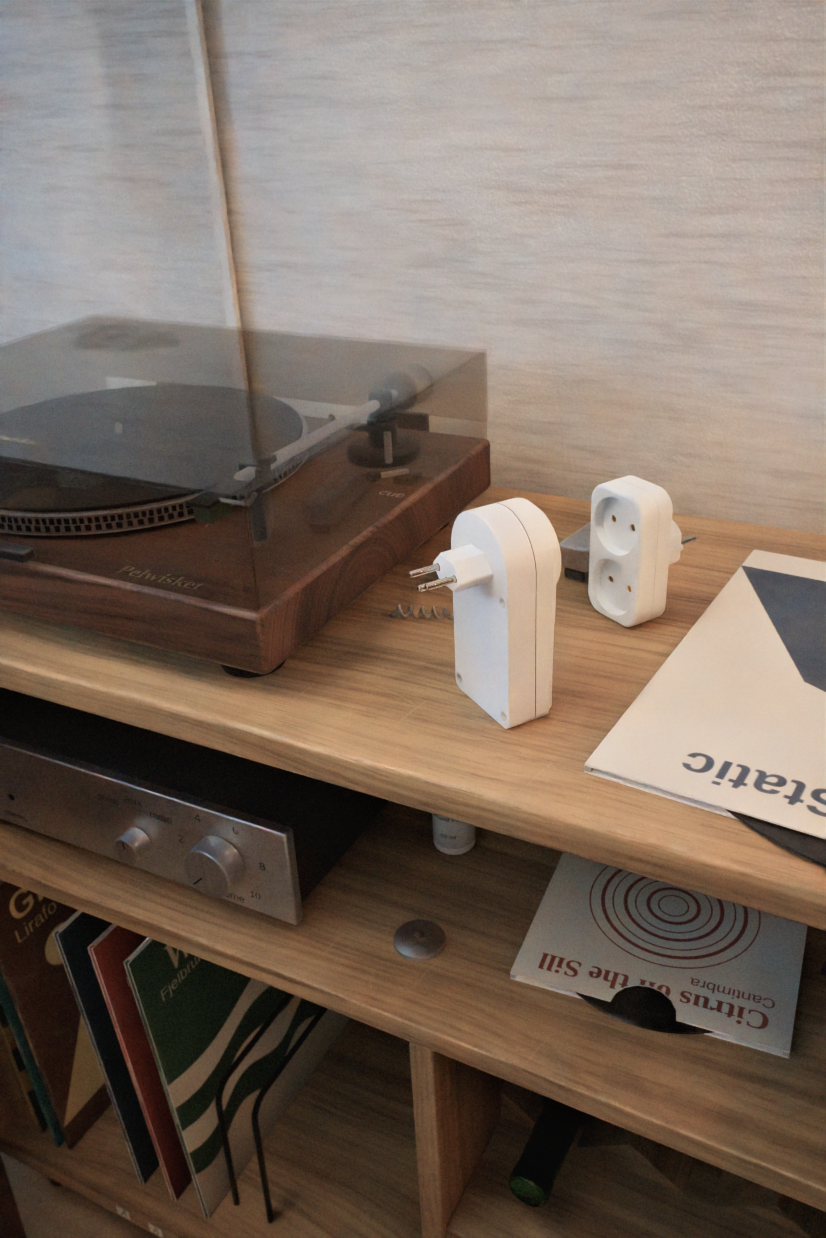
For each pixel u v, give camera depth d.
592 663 0.726
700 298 0.868
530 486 1.013
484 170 0.905
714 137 0.814
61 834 0.912
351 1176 1.099
